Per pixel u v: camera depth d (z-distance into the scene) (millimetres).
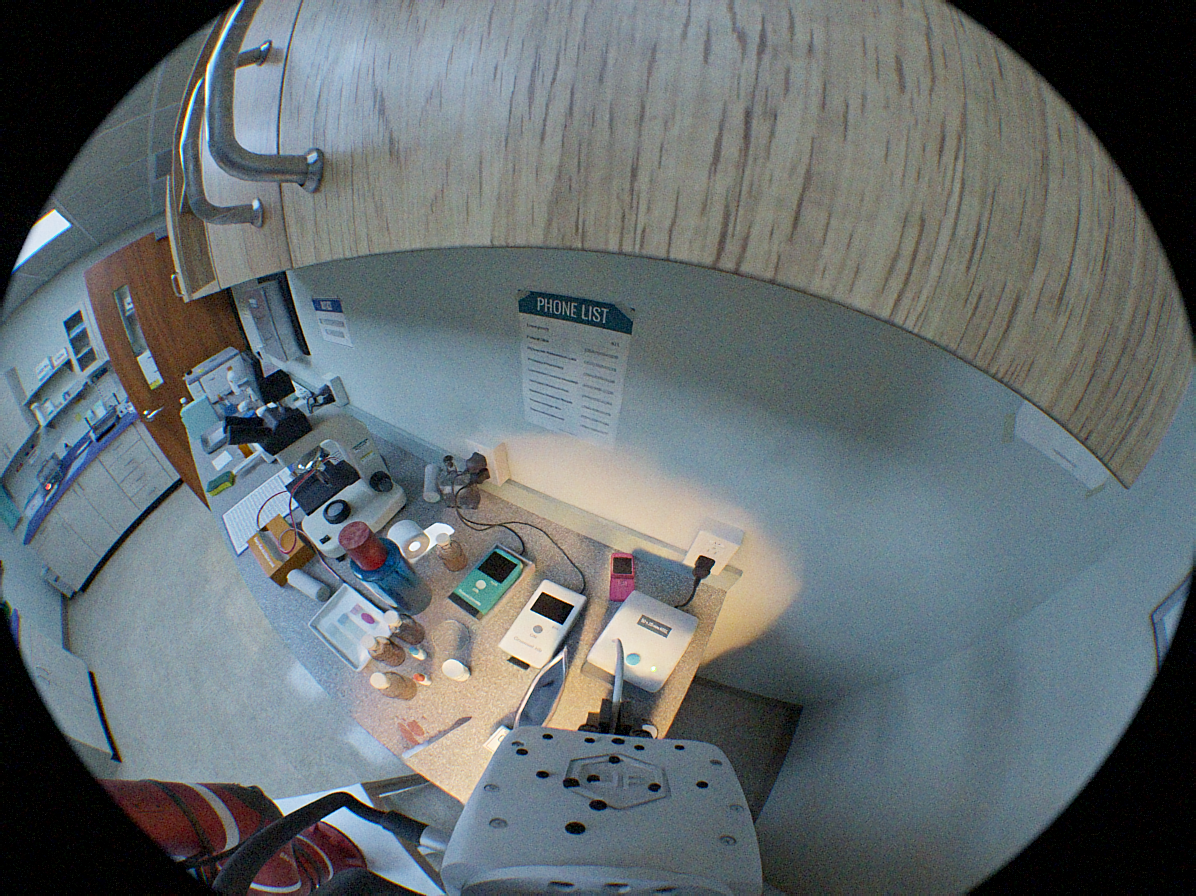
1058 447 163
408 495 781
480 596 560
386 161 57
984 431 235
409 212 67
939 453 286
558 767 88
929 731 335
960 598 360
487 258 417
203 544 1339
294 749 665
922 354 243
